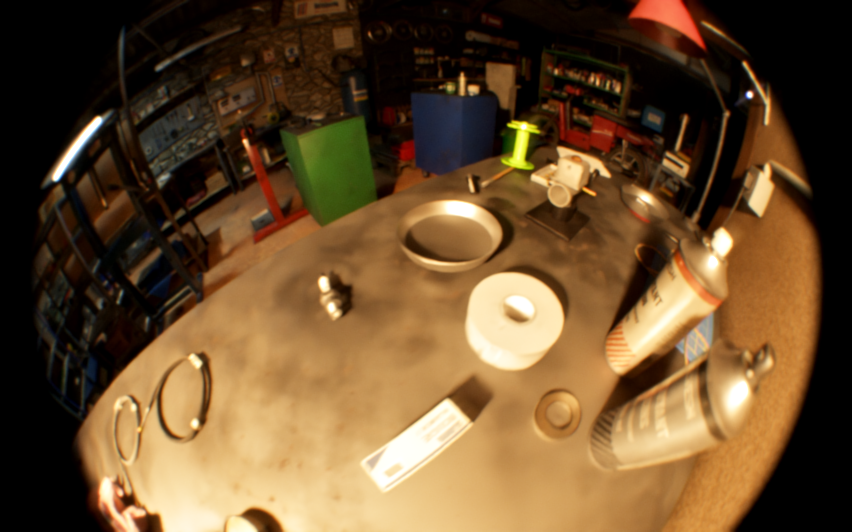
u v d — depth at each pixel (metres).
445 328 0.262
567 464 0.156
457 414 0.173
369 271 0.323
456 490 0.155
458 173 0.512
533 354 0.199
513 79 2.722
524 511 0.134
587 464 0.151
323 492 0.150
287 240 1.836
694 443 0.055
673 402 0.082
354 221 0.403
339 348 0.250
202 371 0.211
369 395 0.216
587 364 0.220
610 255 0.328
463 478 0.162
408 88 3.868
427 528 0.131
